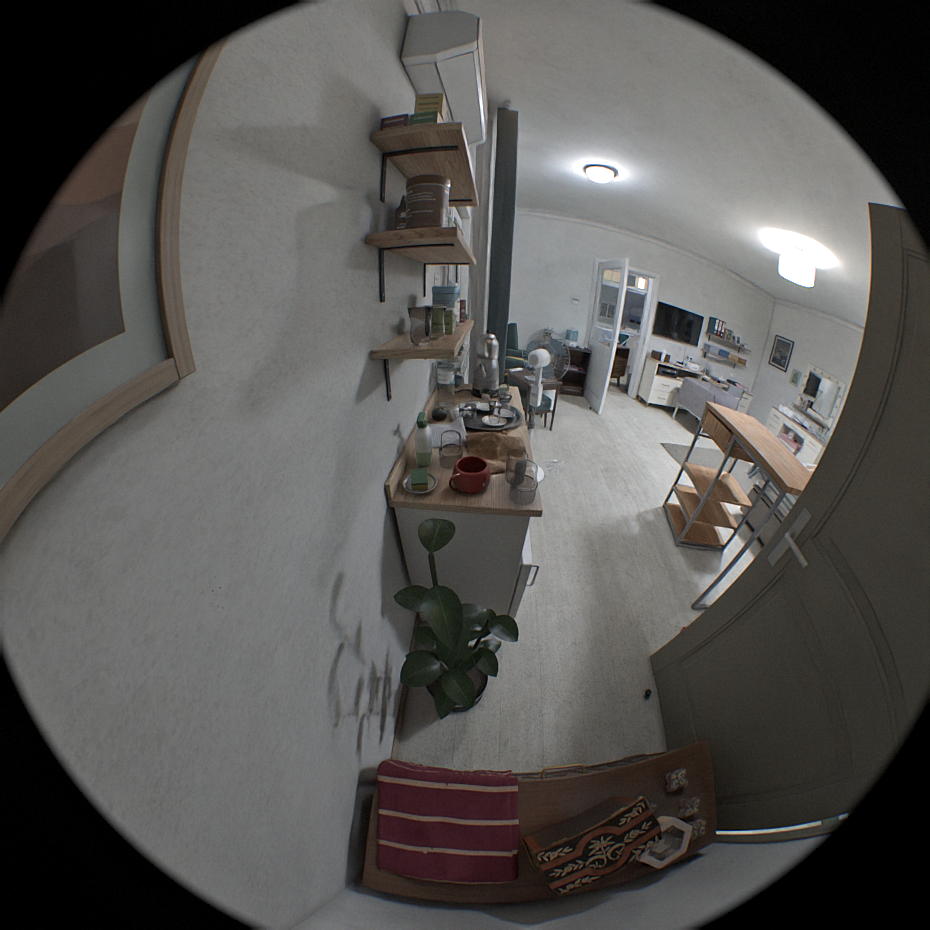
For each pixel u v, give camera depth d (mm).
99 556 79
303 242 284
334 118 178
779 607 489
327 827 234
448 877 192
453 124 285
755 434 1213
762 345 3344
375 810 362
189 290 141
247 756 170
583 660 1187
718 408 1499
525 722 948
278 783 195
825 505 382
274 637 309
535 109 690
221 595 224
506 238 1251
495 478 958
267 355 288
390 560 904
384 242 469
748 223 1096
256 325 253
